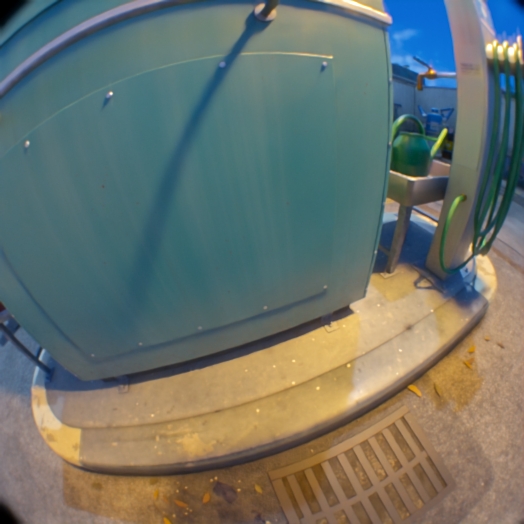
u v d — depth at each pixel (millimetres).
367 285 559
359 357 517
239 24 156
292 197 334
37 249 213
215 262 356
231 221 324
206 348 483
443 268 599
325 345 563
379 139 318
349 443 436
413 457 350
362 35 191
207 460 341
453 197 530
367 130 302
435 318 560
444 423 396
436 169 813
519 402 301
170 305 374
